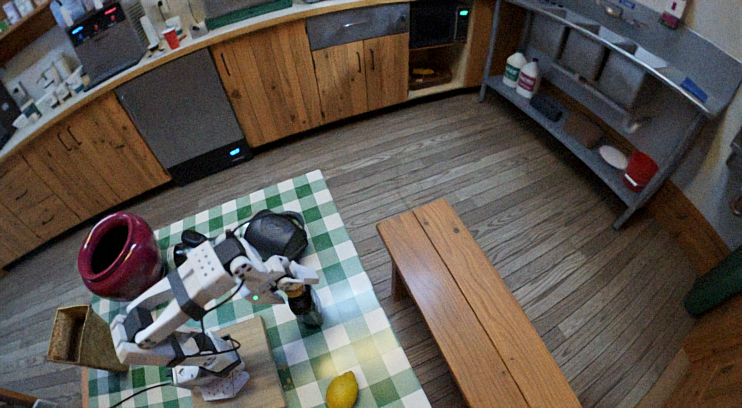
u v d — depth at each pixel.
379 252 1.416
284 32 1.379
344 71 1.709
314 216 0.643
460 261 0.868
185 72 1.276
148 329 0.224
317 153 1.912
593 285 1.198
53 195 1.274
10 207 1.090
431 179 1.704
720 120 0.798
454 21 1.733
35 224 1.294
